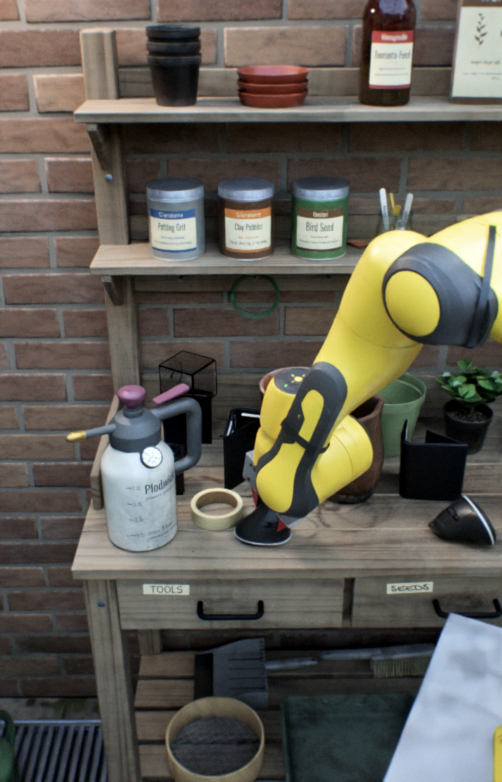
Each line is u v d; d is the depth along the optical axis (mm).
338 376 983
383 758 1784
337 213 1436
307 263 1455
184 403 1353
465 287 781
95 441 1830
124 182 1501
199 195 1438
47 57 1454
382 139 1523
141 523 1341
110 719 1529
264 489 1108
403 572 1342
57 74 1469
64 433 1822
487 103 1366
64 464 1857
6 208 1580
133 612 1389
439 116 1330
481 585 1365
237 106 1364
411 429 1614
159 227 1445
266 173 1553
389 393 1692
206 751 1807
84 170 1546
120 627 1425
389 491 1523
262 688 1956
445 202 1581
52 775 1958
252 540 1374
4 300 1673
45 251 1623
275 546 1384
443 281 782
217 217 1558
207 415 1642
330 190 1412
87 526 1435
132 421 1293
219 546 1385
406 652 1978
